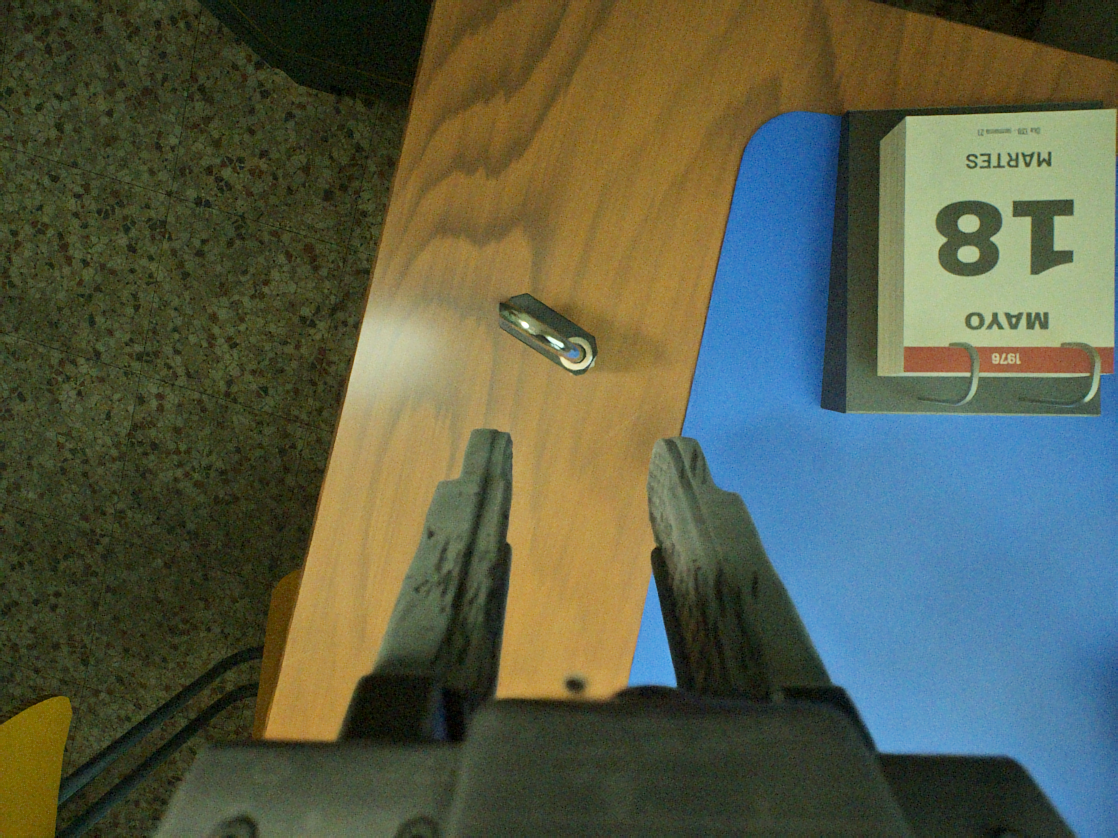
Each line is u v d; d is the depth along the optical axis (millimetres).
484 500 100
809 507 222
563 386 224
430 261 222
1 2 960
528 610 239
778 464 221
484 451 114
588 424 226
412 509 236
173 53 950
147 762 499
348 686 250
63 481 1074
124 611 1102
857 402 194
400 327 226
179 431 1042
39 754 363
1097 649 221
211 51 945
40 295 1026
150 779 1149
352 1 594
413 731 60
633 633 236
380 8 591
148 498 1065
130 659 1115
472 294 222
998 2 849
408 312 225
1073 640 222
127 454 1056
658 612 233
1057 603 220
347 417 233
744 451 221
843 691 68
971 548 220
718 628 78
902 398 193
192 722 553
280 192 968
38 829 379
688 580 89
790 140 205
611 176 212
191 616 1093
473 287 222
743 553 91
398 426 232
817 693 67
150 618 1100
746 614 79
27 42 966
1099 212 174
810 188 206
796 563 226
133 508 1070
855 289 195
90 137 980
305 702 253
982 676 226
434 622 74
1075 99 197
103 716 1138
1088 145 175
